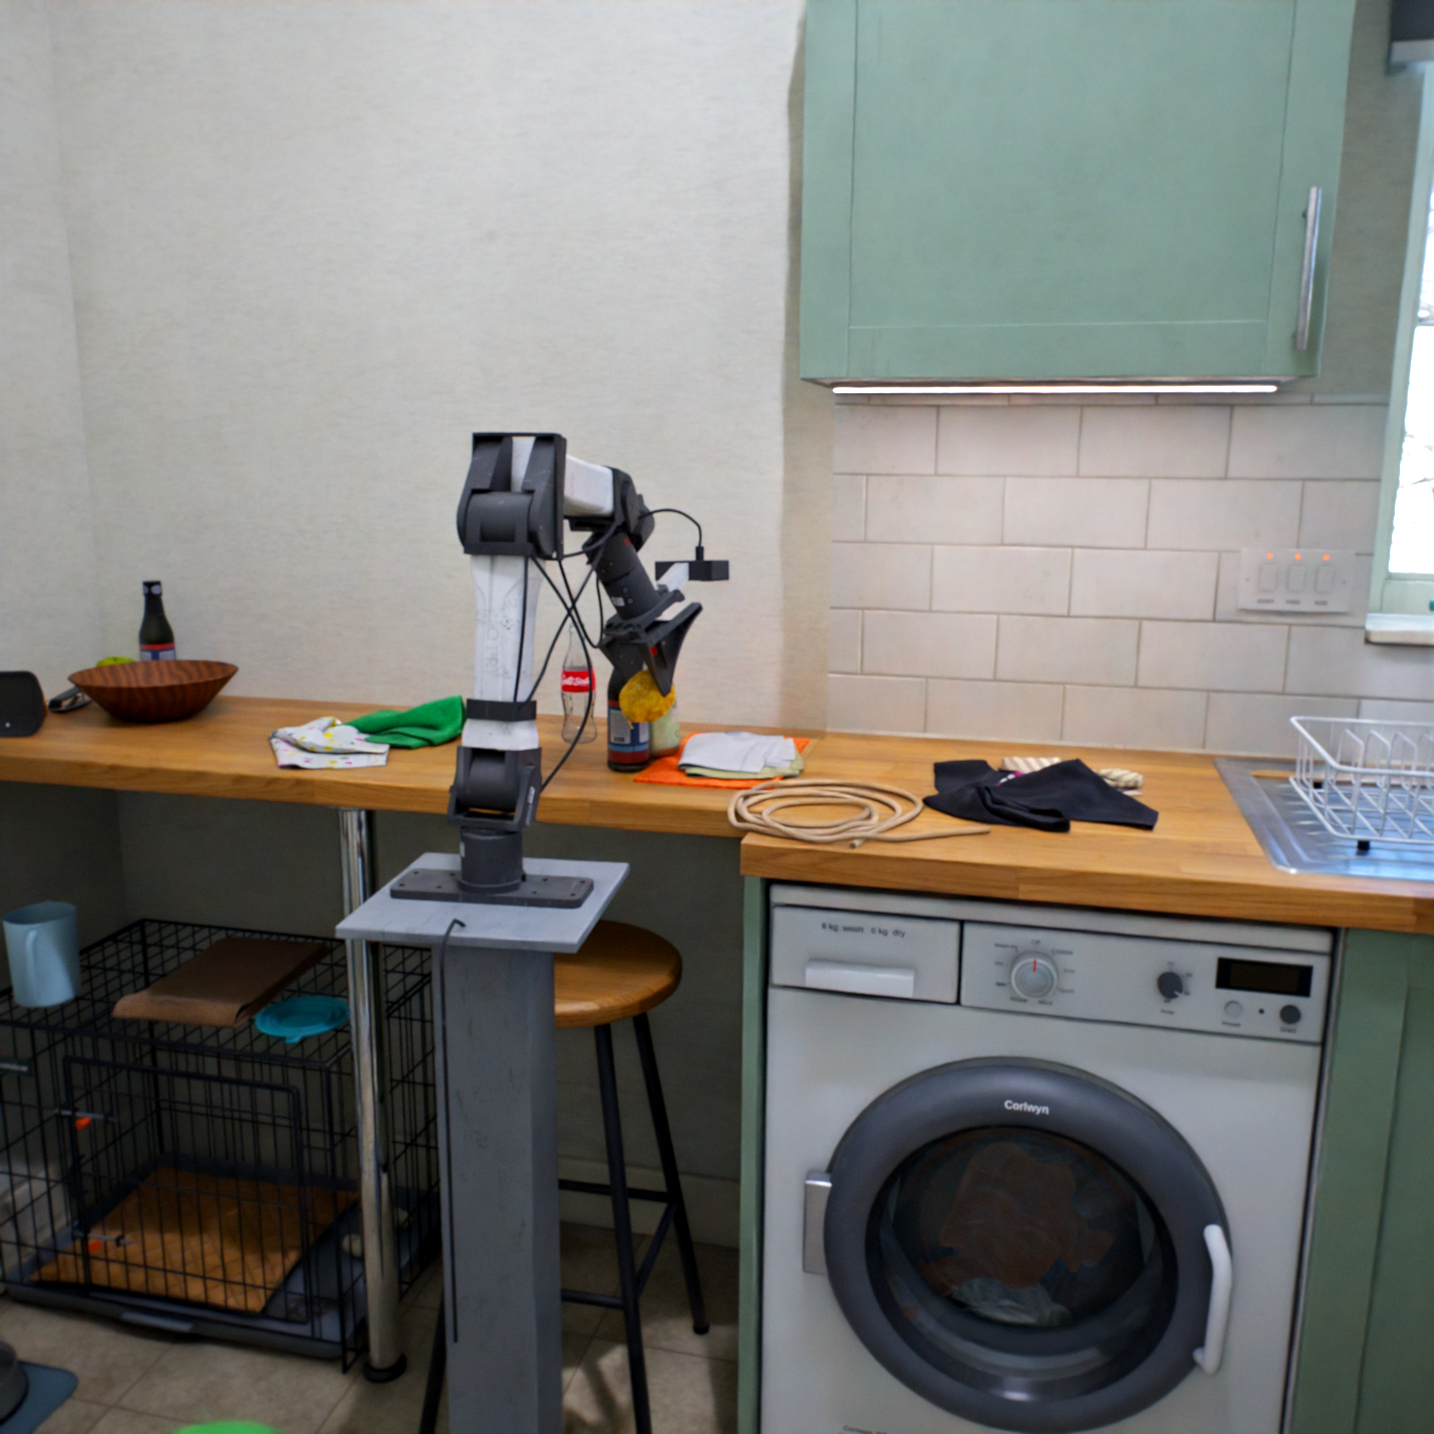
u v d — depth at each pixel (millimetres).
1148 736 1870
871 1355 1546
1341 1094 1326
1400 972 1289
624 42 1866
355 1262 2122
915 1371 1484
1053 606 1867
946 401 1847
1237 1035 1371
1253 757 1828
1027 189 1488
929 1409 1542
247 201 2051
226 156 2045
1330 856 1387
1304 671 1803
